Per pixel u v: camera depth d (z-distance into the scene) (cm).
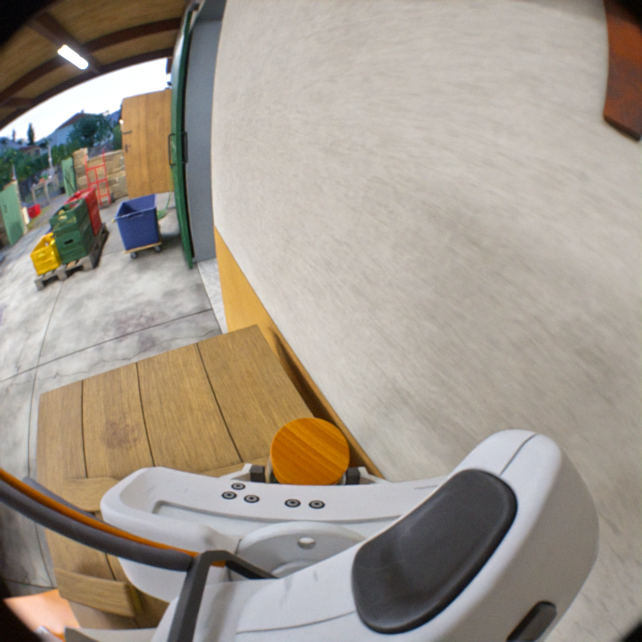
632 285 7.8
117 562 17.8
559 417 13.3
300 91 26.5
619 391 9.2
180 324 168.0
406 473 31.3
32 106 120.1
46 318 143.7
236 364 49.4
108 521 5.9
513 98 9.7
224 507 10.0
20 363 105.6
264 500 11.3
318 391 48.2
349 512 10.7
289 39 23.7
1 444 59.1
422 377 24.8
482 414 19.4
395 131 18.3
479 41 8.8
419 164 17.9
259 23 27.7
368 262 26.9
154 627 11.8
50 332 135.2
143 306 175.3
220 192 76.0
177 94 117.4
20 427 75.9
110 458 29.8
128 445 32.6
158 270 212.5
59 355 124.0
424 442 26.8
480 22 7.6
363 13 13.6
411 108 16.1
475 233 16.2
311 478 14.5
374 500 11.9
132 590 14.8
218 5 68.9
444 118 14.4
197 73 120.1
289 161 34.2
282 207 40.1
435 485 13.1
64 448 27.2
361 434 39.1
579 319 11.3
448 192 16.8
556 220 11.0
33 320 137.7
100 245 235.4
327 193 29.1
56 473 23.2
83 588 9.9
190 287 199.6
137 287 190.9
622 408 9.0
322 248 33.6
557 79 6.6
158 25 124.4
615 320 9.2
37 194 549.2
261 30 28.2
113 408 36.5
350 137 22.8
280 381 48.2
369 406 34.7
